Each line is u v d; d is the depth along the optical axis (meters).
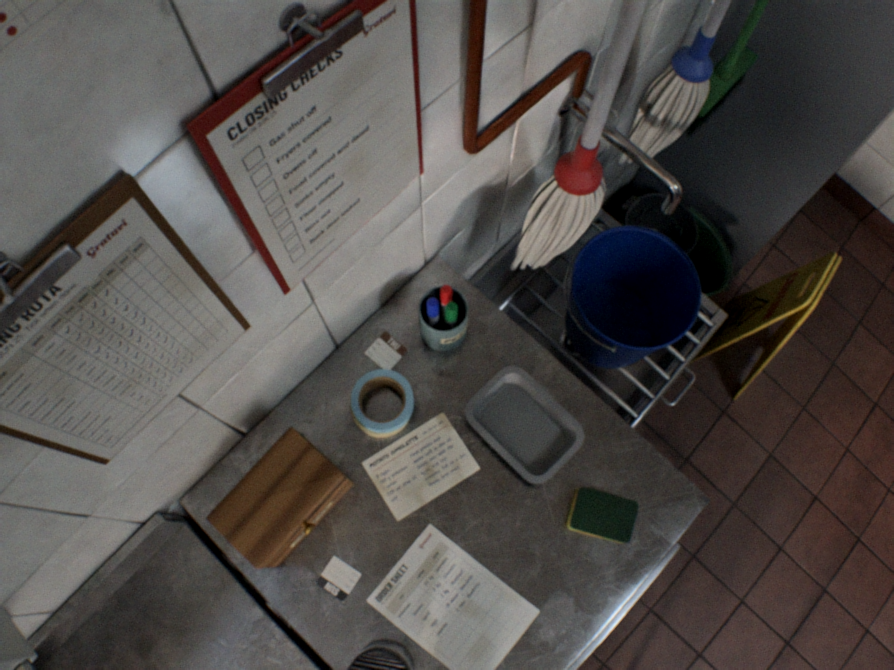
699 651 1.719
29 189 0.377
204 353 0.682
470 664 0.891
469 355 1.039
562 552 0.943
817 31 1.164
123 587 0.968
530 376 0.997
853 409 1.940
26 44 0.305
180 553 0.987
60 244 0.413
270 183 0.560
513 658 0.894
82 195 0.419
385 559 0.940
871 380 1.970
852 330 2.026
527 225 1.022
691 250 1.794
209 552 0.988
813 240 2.133
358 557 0.941
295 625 0.909
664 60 1.320
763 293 1.768
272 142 0.521
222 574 0.978
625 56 0.663
